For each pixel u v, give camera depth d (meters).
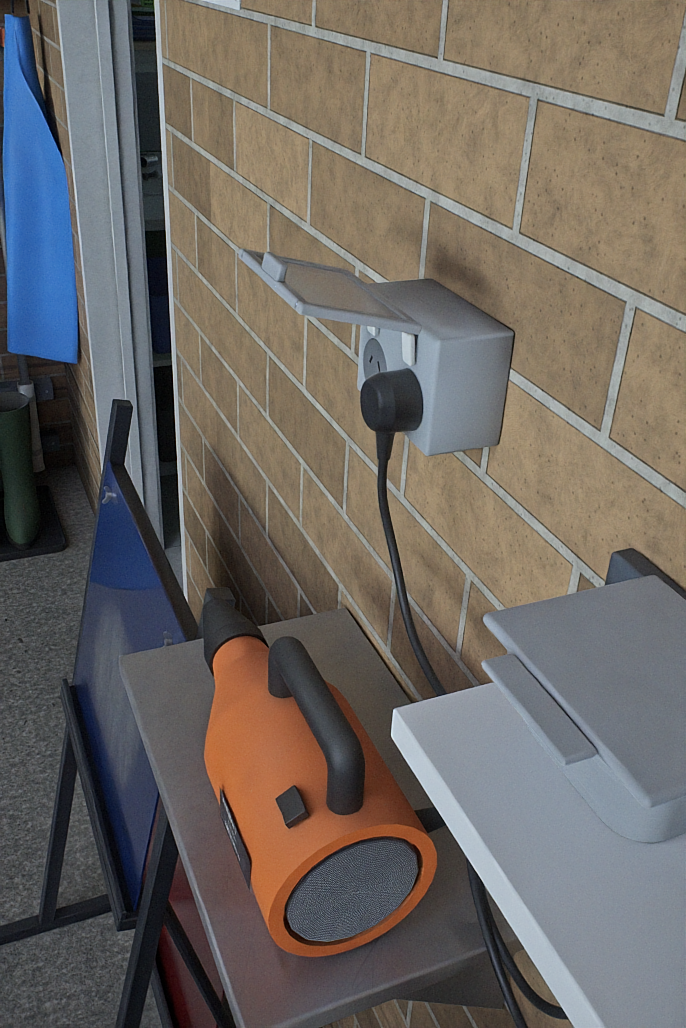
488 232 0.633
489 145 0.615
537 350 0.603
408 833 0.614
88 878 1.892
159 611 1.098
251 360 1.179
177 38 1.250
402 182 0.734
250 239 1.104
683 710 0.367
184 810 0.758
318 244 0.913
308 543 1.089
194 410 1.509
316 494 1.036
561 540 0.612
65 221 2.474
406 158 0.722
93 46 2.148
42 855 1.934
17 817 2.013
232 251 1.178
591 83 0.514
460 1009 0.897
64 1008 1.663
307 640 0.949
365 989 0.636
